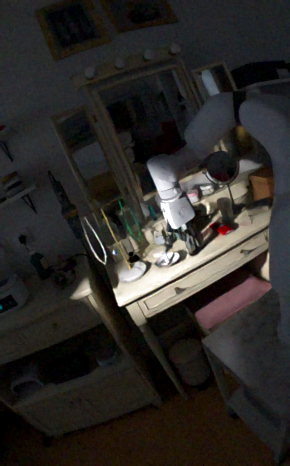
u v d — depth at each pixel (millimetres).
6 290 892
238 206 1142
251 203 1004
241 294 1094
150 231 1187
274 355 577
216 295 1160
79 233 1140
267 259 1078
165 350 1559
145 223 1227
